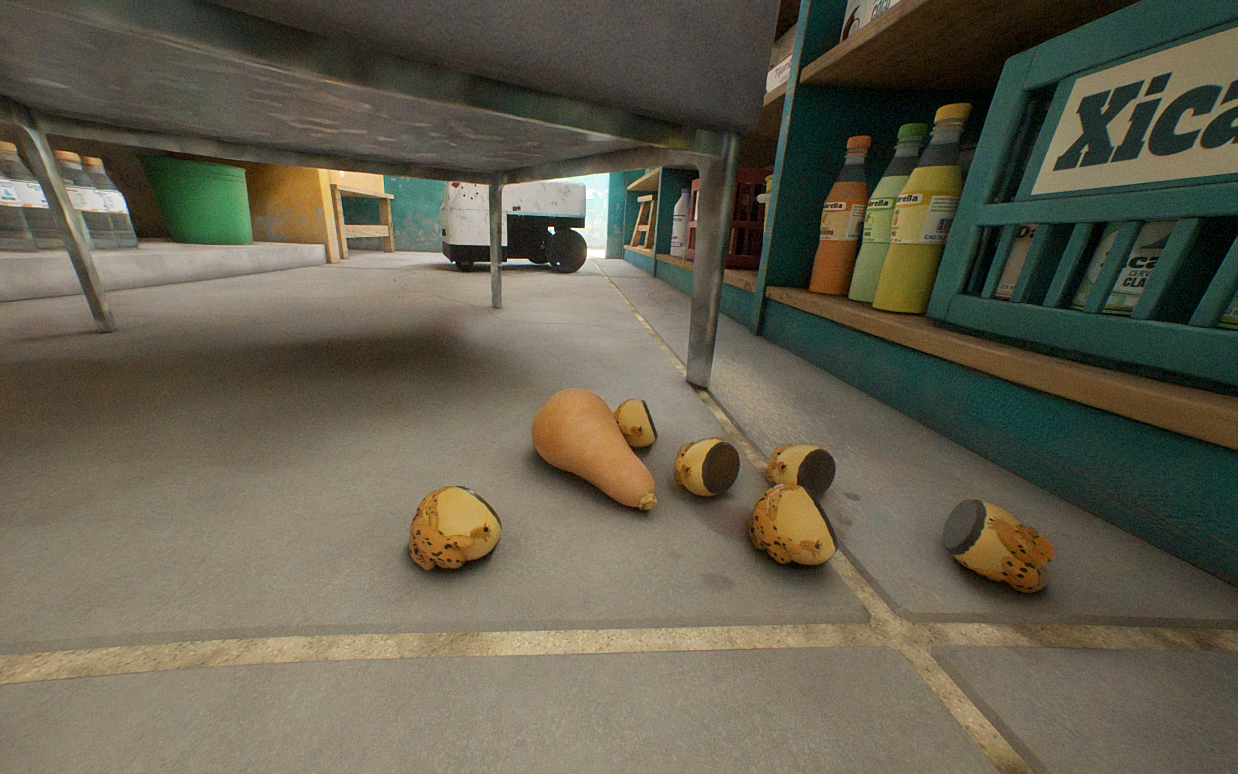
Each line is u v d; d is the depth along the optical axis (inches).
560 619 8.97
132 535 10.82
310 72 11.08
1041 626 9.58
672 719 7.20
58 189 25.38
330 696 7.34
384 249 110.41
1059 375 14.05
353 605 9.06
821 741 7.01
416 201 112.88
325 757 6.54
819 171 31.99
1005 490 14.53
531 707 7.28
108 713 7.11
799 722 7.25
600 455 12.74
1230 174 11.90
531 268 84.03
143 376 21.01
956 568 10.90
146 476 13.19
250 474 13.48
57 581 9.51
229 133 25.18
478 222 69.20
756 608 9.44
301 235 75.78
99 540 10.65
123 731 6.88
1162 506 12.07
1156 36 13.37
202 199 59.58
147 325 30.16
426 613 8.96
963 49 24.37
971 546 10.25
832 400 22.04
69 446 14.70
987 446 16.53
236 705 7.19
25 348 24.17
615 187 115.06
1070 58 15.35
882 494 13.95
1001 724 7.52
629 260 109.47
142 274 44.19
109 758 6.56
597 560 10.65
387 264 80.38
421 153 28.34
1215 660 9.02
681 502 13.12
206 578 9.61
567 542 11.23
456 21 11.44
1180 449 11.77
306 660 8.05
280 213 74.49
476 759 6.55
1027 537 10.03
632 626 9.01
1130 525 12.66
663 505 12.94
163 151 70.41
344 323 33.57
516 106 14.06
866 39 23.45
